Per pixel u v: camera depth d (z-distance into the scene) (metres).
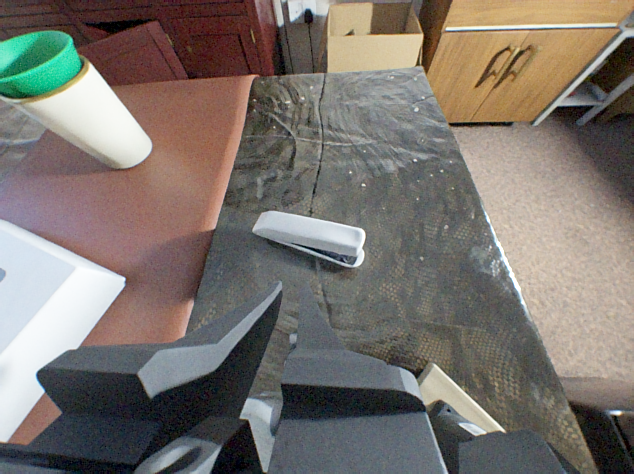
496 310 0.190
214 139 0.301
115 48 0.831
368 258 0.218
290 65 1.365
